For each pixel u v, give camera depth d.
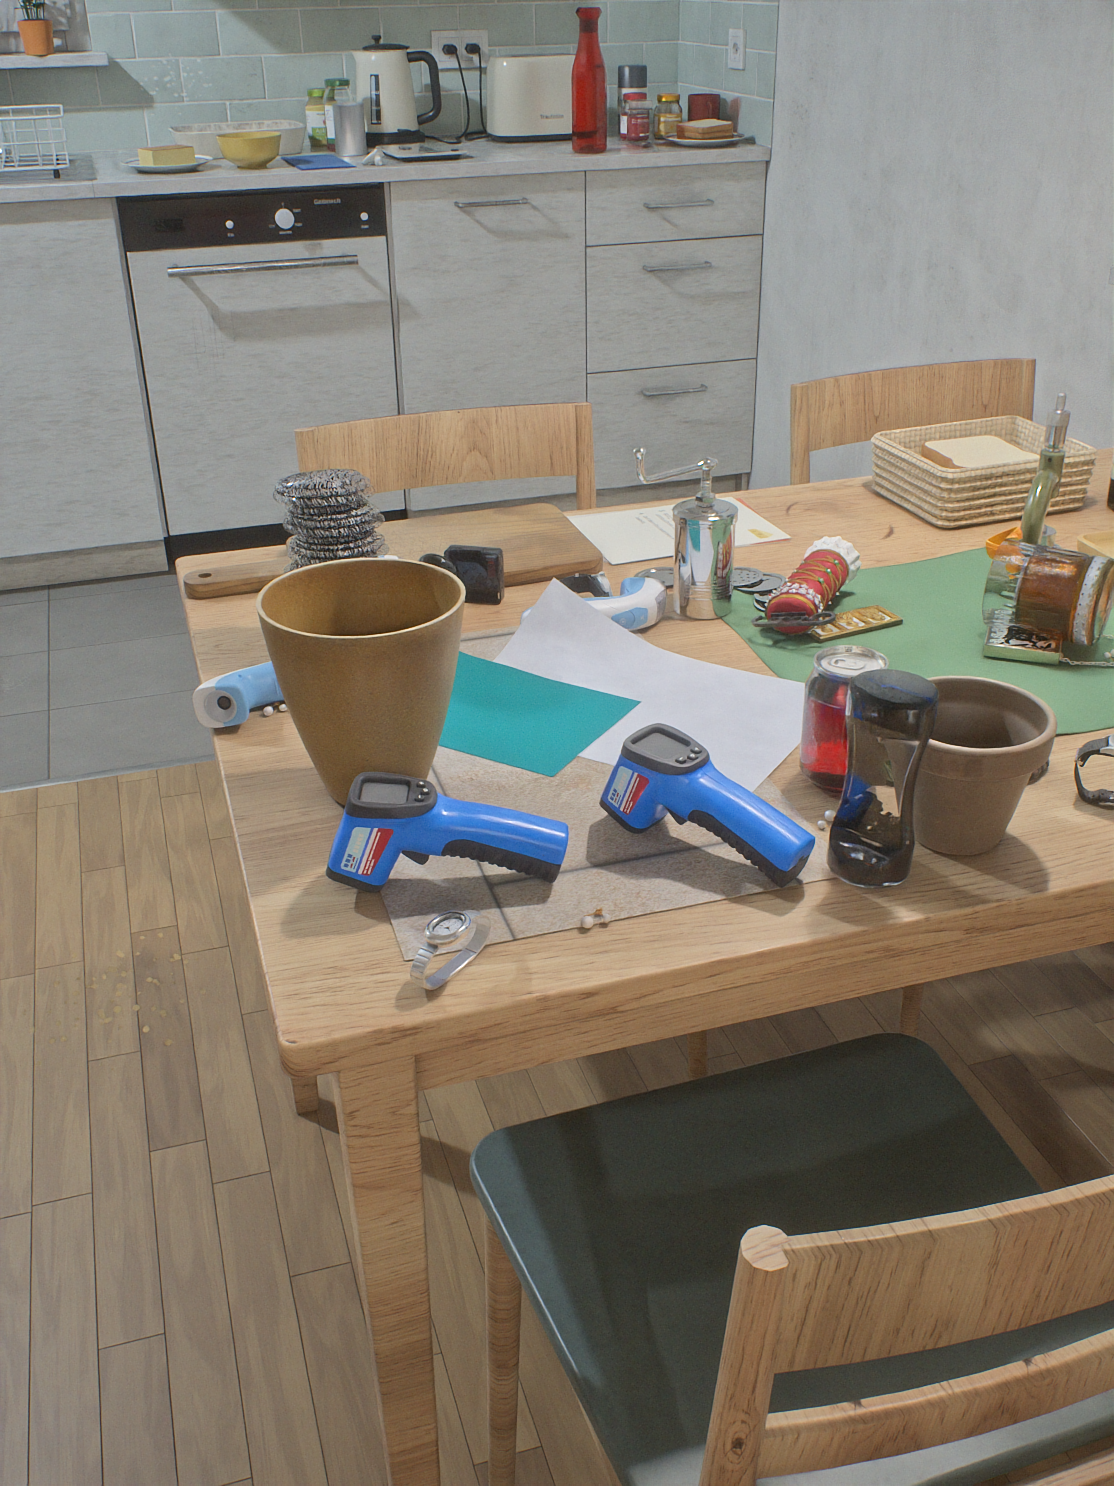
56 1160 1.805
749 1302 0.658
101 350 3.224
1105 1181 0.682
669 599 1.438
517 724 1.202
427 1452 1.117
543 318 3.487
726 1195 1.127
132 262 3.168
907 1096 1.221
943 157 2.765
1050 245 2.497
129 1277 1.642
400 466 1.865
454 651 1.040
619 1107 1.214
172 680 3.012
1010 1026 2.002
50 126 3.332
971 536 1.581
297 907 0.978
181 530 3.471
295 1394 1.504
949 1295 0.683
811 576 1.363
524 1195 1.130
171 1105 1.889
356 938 0.946
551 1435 1.458
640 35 3.824
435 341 3.435
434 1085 0.959
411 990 0.898
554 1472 1.422
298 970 0.917
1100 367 2.421
